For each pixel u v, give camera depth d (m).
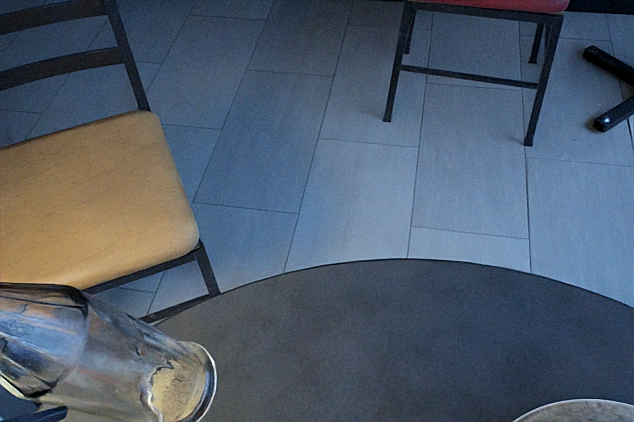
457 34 2.205
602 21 2.213
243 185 1.784
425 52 2.146
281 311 0.636
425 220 1.669
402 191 1.739
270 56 2.174
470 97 1.982
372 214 1.691
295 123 1.943
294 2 2.389
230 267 1.599
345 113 1.961
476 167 1.785
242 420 0.565
